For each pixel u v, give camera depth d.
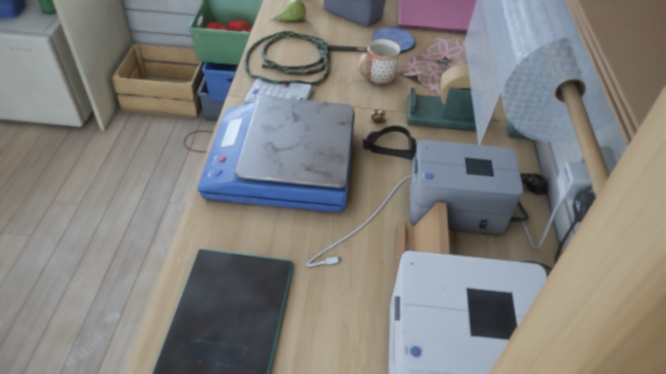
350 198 1.098
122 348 1.794
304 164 1.041
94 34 2.342
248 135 1.092
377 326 0.902
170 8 2.587
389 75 1.339
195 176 2.352
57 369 1.736
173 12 2.604
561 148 1.081
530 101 1.170
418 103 1.289
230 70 2.611
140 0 2.571
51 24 2.236
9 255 2.029
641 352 0.140
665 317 0.127
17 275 1.971
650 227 0.125
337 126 1.123
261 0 2.429
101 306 1.898
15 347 1.781
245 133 1.126
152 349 0.857
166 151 2.453
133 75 2.703
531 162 1.195
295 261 0.986
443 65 1.419
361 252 1.006
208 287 0.926
